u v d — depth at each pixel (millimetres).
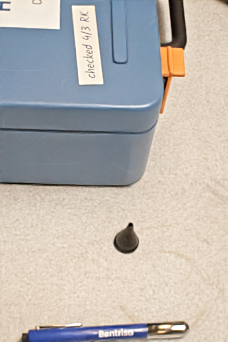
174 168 739
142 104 621
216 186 733
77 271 673
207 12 853
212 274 683
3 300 653
